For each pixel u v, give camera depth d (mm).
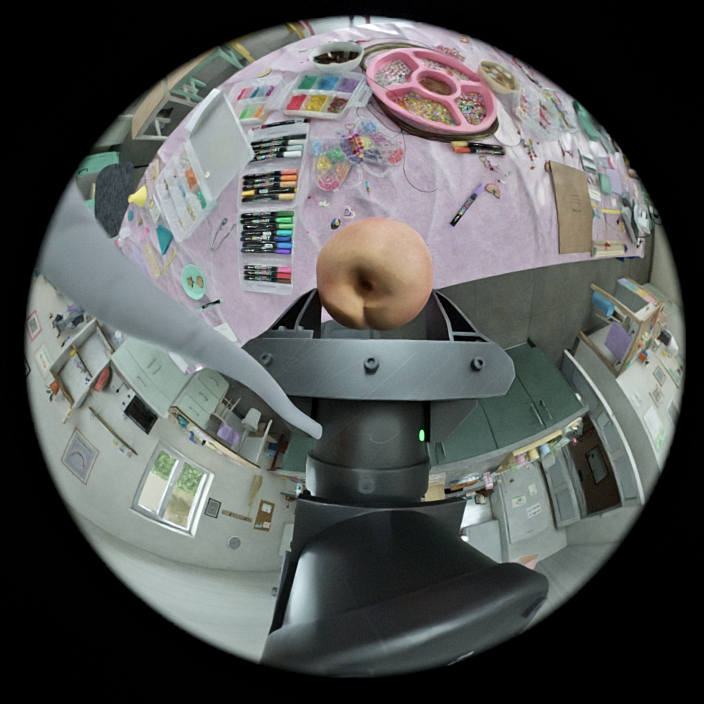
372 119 179
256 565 1231
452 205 284
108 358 701
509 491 1352
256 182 262
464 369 56
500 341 1318
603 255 177
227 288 440
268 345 66
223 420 1772
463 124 137
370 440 64
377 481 55
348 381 58
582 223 172
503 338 1296
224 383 1803
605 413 550
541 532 779
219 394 1694
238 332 535
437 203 287
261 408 2251
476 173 223
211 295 454
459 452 886
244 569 1025
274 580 1037
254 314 490
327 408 77
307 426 67
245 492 1942
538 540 706
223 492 1618
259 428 2449
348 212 314
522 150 136
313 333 71
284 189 278
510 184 212
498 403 992
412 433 69
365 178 272
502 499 1344
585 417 1484
